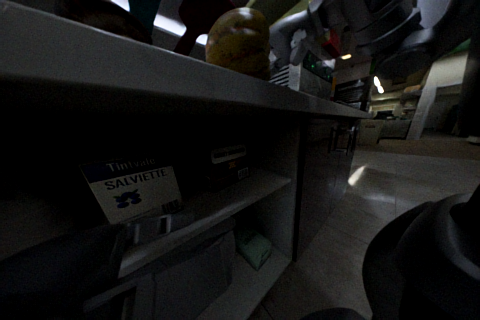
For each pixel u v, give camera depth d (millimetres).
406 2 160
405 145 3323
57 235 180
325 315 87
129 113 157
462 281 54
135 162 192
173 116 209
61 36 57
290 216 449
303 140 349
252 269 491
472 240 65
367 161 2088
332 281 514
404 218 174
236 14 113
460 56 3319
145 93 81
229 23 115
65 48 58
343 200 1054
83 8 67
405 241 86
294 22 218
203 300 60
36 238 166
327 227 785
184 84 92
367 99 681
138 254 170
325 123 414
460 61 3336
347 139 671
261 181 383
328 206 697
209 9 1658
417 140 4075
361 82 663
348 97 723
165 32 2154
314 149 397
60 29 57
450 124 6546
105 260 61
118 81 71
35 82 57
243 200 287
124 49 70
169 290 56
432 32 175
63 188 364
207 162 295
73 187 375
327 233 742
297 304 452
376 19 172
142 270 63
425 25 2606
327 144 471
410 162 1947
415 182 1309
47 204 174
